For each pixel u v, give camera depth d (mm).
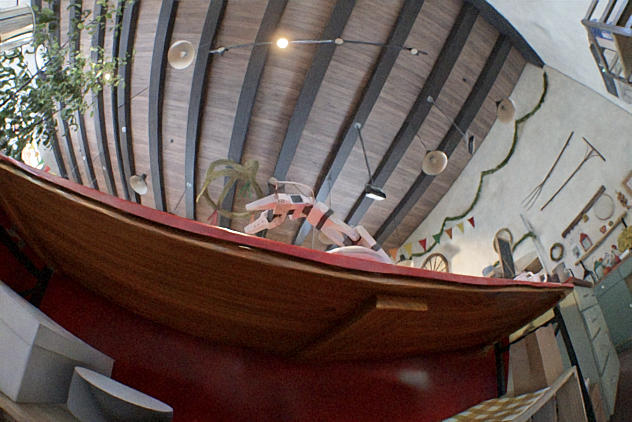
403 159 4620
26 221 287
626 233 724
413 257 5804
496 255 3223
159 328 560
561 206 1971
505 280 353
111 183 5124
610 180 1074
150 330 542
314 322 391
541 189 2428
